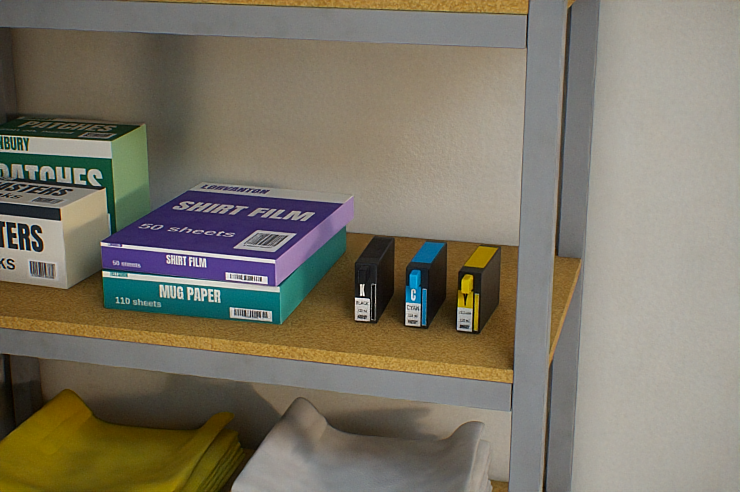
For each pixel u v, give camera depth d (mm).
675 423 1795
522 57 1695
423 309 1444
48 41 1876
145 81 1853
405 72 1744
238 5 1294
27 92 1911
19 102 1920
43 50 1882
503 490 1854
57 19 1354
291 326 1459
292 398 1950
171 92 1847
